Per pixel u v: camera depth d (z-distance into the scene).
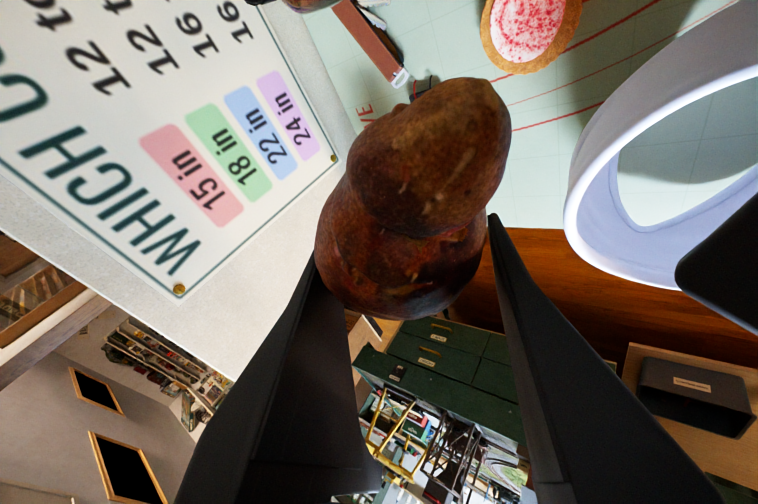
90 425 3.639
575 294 1.549
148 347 6.194
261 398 0.079
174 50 0.245
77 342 5.355
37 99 0.191
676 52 0.157
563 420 0.056
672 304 1.302
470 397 1.209
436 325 1.493
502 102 0.056
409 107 0.060
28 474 2.330
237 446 0.073
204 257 0.278
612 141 0.170
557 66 0.246
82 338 5.393
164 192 0.249
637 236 0.273
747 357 1.302
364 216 0.069
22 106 0.187
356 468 0.118
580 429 0.054
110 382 5.563
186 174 0.260
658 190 0.274
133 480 3.161
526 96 0.274
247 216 0.306
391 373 1.427
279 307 0.349
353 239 0.072
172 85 0.246
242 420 0.076
